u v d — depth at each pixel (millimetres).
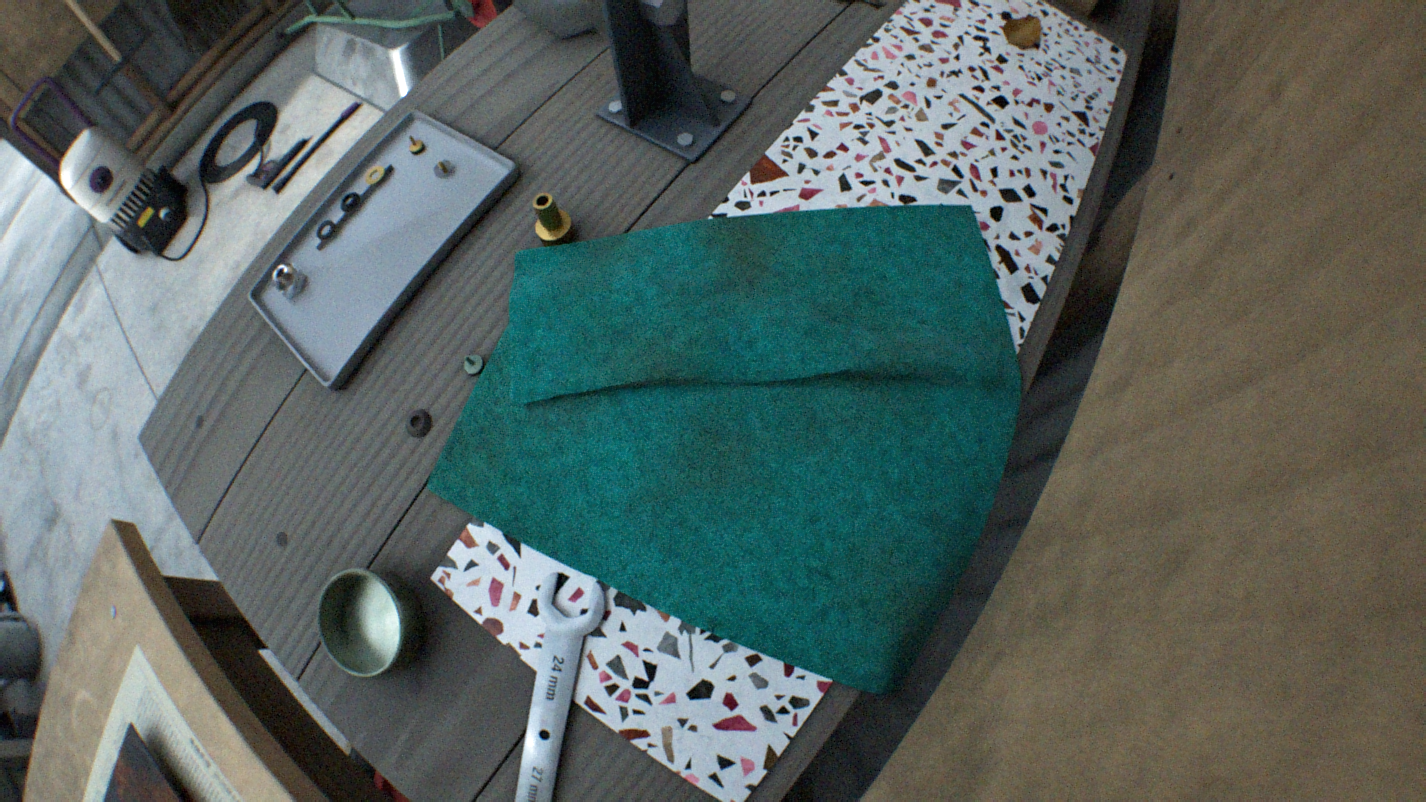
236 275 1371
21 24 640
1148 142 674
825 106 481
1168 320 227
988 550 511
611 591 358
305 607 351
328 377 403
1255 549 106
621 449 382
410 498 379
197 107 1513
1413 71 75
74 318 1361
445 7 1424
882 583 353
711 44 513
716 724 330
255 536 367
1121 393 244
